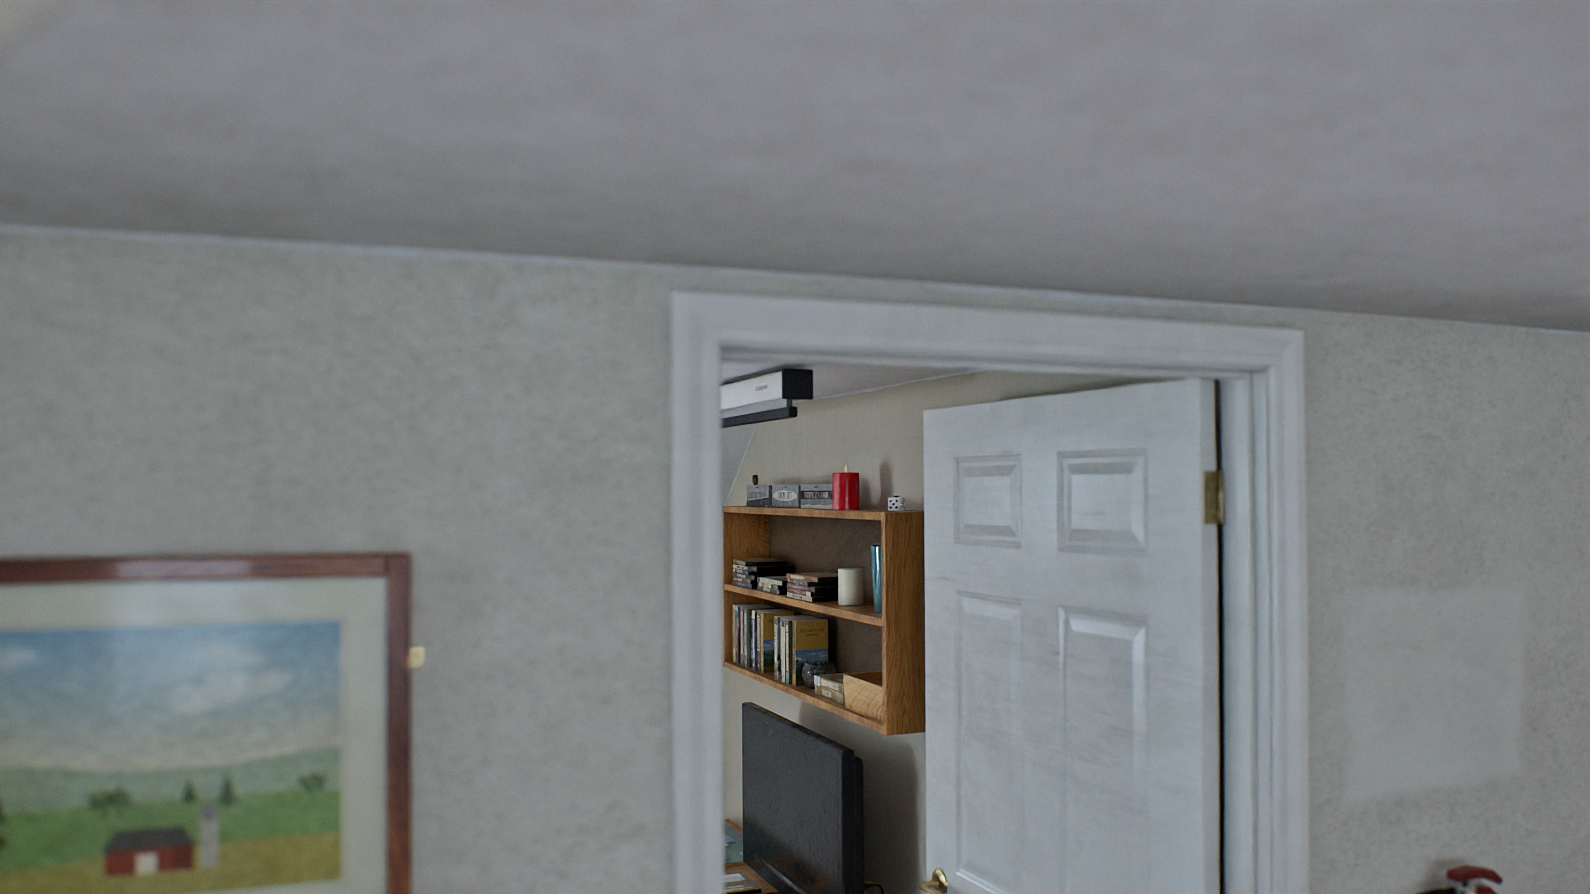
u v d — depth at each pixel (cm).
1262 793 186.0
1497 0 67.3
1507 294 173.9
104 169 101.5
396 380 136.8
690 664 147.6
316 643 131.4
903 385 318.4
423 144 96.1
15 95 81.7
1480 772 202.9
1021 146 98.1
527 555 142.0
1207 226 128.4
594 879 143.9
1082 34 73.5
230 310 130.3
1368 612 193.5
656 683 147.5
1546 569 210.8
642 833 146.3
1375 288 168.9
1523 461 209.2
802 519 380.7
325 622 131.8
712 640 149.3
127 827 123.5
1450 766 200.1
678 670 147.0
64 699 121.6
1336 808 189.7
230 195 111.5
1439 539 200.3
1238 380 190.4
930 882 265.3
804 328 155.5
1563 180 107.8
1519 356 209.6
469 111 87.8
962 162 102.9
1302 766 185.1
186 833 125.7
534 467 142.6
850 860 304.0
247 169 102.5
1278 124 91.7
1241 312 184.8
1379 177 107.5
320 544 133.2
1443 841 199.0
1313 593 188.9
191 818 125.9
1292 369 186.7
